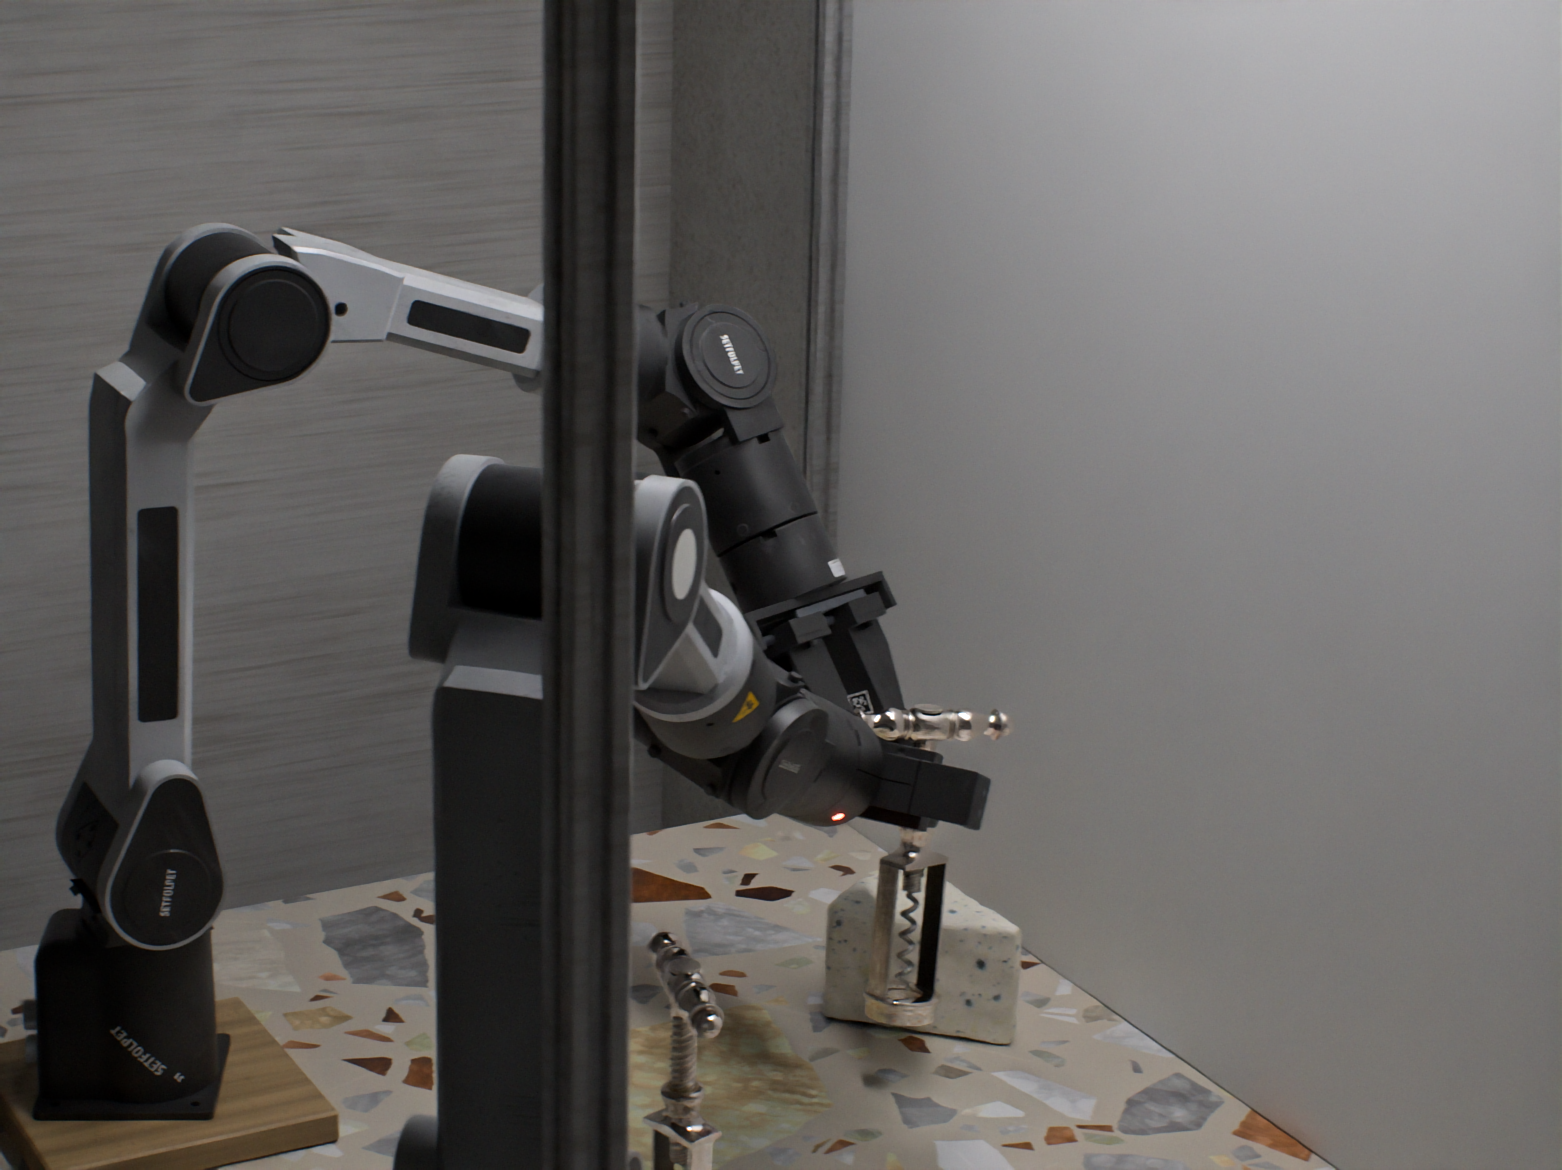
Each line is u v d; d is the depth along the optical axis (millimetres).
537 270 2406
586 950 944
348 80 2291
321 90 2283
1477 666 1499
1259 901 1676
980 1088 1723
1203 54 1622
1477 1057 1536
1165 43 1649
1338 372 1561
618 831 938
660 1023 1787
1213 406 1655
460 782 1175
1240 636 1661
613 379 895
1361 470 1556
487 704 1165
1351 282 1543
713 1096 1707
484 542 1191
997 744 1886
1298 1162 1653
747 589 1671
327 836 2459
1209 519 1671
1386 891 1582
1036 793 1855
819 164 1940
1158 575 1718
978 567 1879
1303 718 1622
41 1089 1641
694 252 2420
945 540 1908
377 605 2423
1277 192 1584
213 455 2324
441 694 1171
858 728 1532
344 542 2394
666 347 1664
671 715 1352
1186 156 1647
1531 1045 1500
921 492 1925
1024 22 1761
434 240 2359
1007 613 1857
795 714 1417
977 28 1803
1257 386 1620
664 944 1500
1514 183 1433
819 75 1925
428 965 1850
